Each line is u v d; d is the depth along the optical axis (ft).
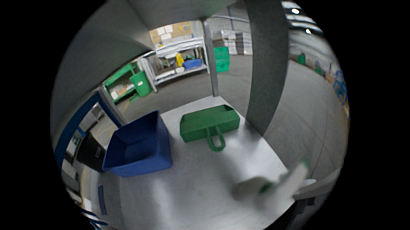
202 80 4.941
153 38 3.943
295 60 18.152
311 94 2.243
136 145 1.463
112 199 0.632
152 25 0.696
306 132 1.288
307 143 1.089
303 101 2.107
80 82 0.202
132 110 4.286
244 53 13.294
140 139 1.558
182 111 1.953
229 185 0.789
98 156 1.024
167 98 4.123
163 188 0.862
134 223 0.362
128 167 0.749
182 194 0.794
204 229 0.423
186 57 16.689
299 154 1.063
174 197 0.768
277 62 0.488
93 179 0.824
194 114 1.772
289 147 1.310
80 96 0.391
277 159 0.806
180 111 1.968
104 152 1.296
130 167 0.761
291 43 14.367
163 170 1.058
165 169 1.067
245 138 1.183
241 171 0.873
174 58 14.699
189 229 0.432
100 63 0.311
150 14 0.386
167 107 3.496
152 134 1.595
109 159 0.863
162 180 0.948
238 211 0.527
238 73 5.041
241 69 5.704
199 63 5.273
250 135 1.195
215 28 13.340
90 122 4.659
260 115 1.041
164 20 0.680
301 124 1.529
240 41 12.383
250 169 0.855
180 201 0.727
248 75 4.606
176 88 4.832
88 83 0.392
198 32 13.433
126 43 0.351
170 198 0.759
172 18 0.693
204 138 1.342
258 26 0.395
